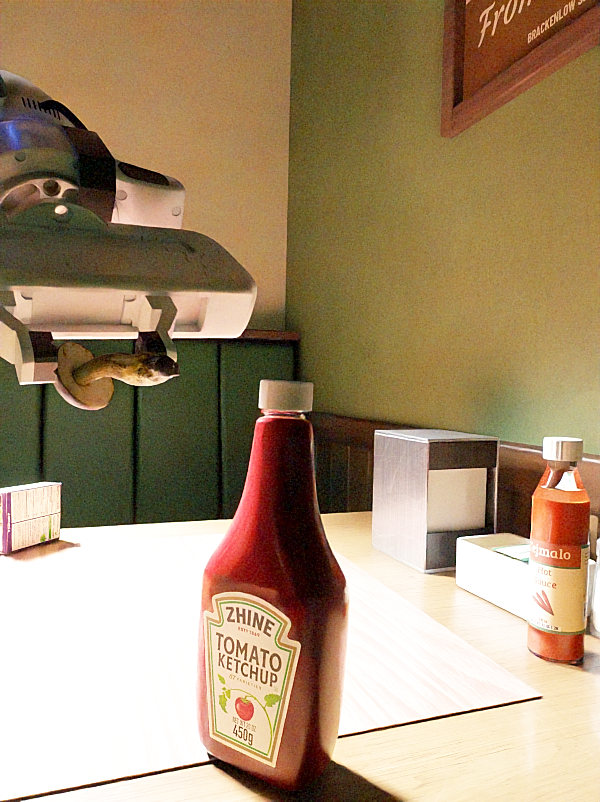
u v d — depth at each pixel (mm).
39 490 731
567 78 669
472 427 827
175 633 488
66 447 1262
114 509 1282
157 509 1312
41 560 672
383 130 1085
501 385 770
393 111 1050
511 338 753
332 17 1317
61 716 365
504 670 437
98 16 1422
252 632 308
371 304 1123
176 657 446
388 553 727
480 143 817
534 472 692
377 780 316
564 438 465
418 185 968
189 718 366
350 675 425
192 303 335
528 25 723
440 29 912
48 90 1392
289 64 1585
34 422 1246
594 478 606
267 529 308
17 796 295
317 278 1387
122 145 1452
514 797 305
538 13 707
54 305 299
